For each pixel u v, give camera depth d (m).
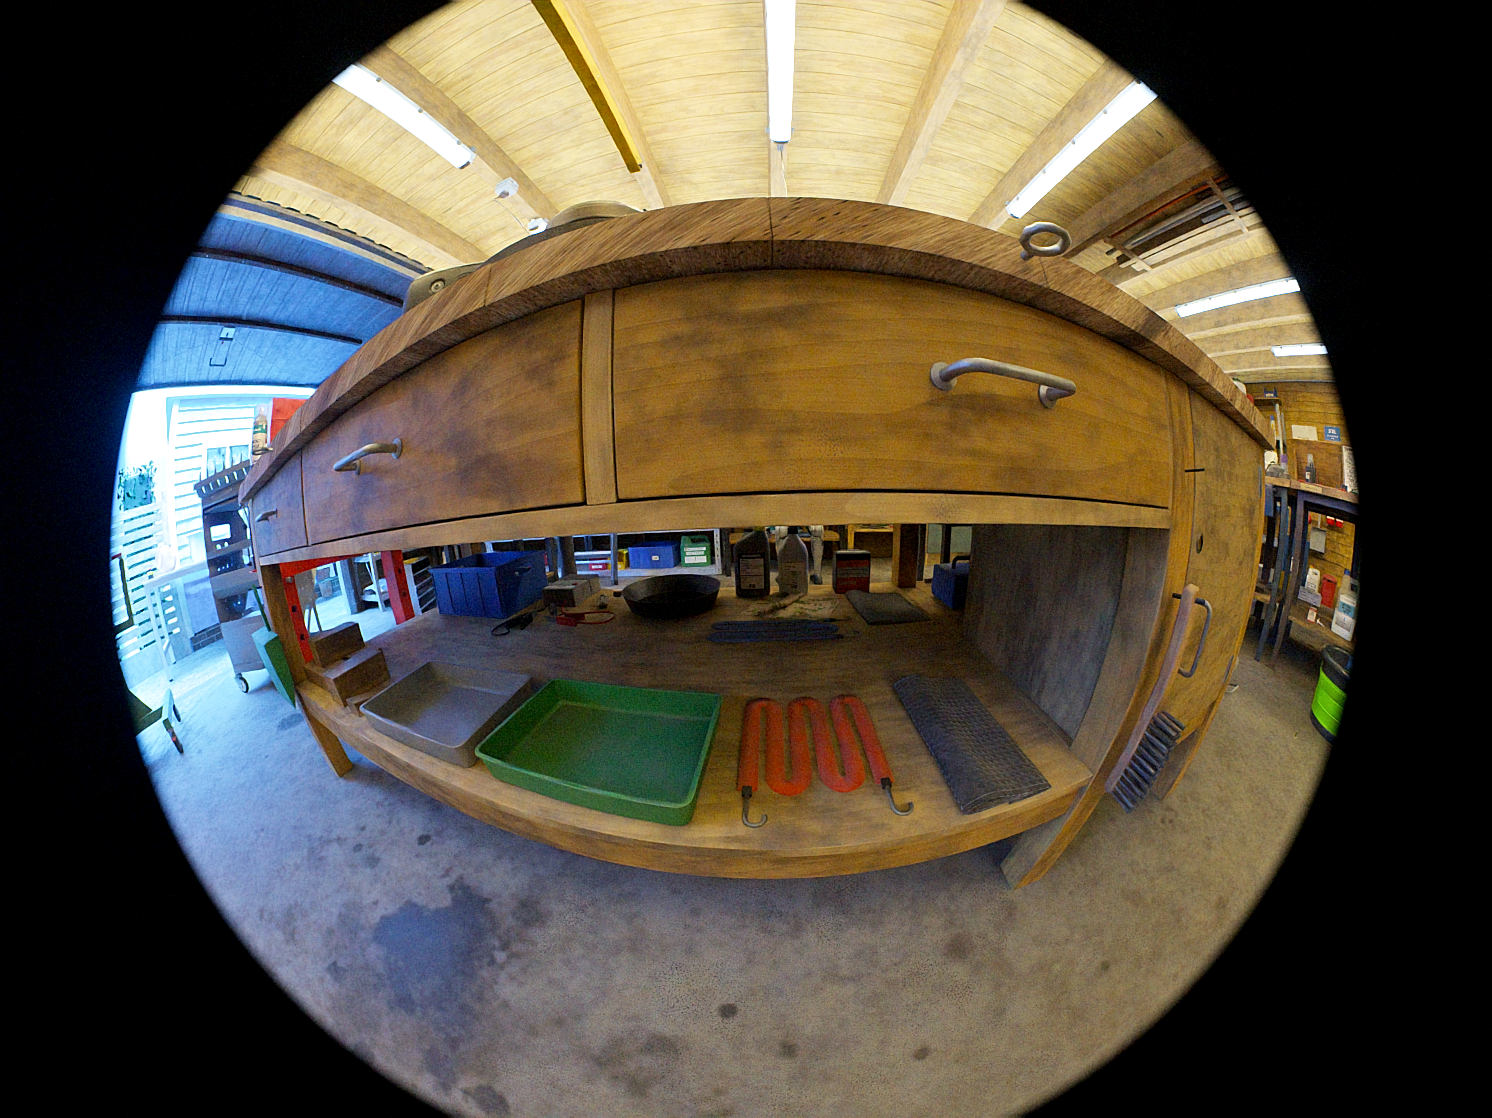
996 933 0.248
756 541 1.092
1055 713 0.381
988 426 0.191
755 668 0.685
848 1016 0.190
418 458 0.226
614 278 0.181
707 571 2.674
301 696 0.408
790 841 0.298
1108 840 0.292
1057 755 0.314
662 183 1.098
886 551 2.998
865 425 0.200
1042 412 0.183
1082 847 0.318
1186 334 0.808
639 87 0.467
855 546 3.013
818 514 0.216
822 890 0.438
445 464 0.225
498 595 0.953
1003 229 1.116
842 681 0.613
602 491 0.223
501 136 0.505
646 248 0.158
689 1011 0.218
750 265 0.182
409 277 0.860
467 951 0.220
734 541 2.594
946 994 0.177
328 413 0.207
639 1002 0.224
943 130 0.562
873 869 0.304
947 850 0.293
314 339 0.832
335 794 0.394
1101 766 0.245
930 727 0.430
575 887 0.429
